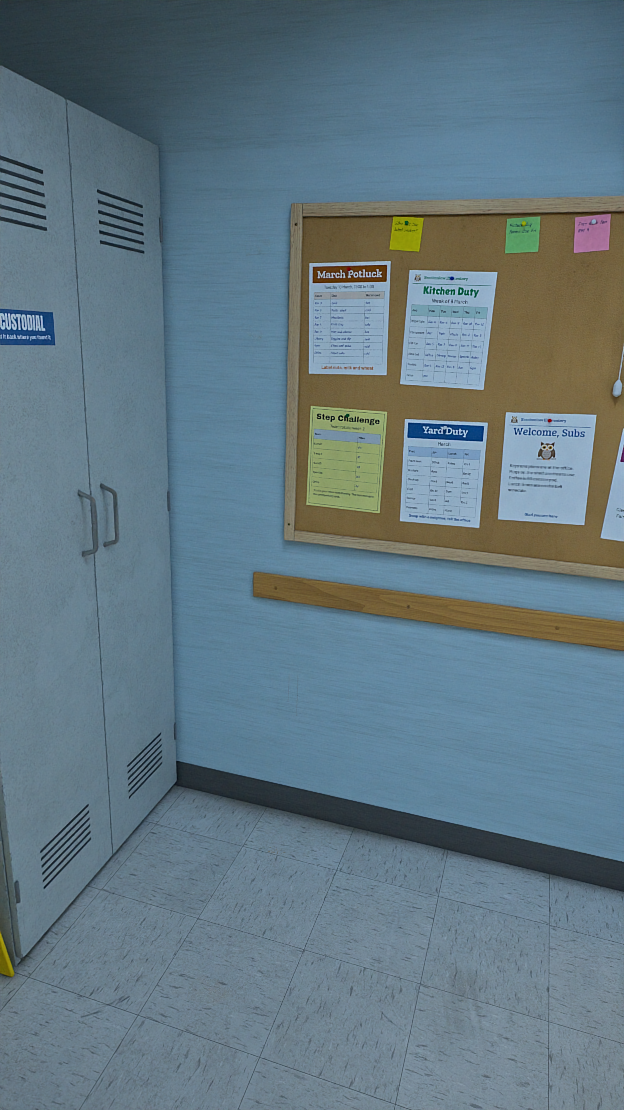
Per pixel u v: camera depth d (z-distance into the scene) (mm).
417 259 1760
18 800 1651
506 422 1799
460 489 1882
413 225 1740
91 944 1825
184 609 2274
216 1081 1500
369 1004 1687
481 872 2123
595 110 1575
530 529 1855
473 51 1616
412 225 1741
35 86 1429
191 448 2110
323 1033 1613
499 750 2069
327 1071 1529
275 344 1945
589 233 1630
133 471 1951
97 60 1883
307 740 2265
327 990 1720
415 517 1941
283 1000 1689
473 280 1733
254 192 1851
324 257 1828
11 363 1459
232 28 1759
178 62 1821
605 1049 1599
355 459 1948
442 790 2164
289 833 2261
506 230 1680
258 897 1998
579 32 1546
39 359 1538
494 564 1901
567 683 1951
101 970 1752
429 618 2007
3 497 1484
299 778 2315
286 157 1803
